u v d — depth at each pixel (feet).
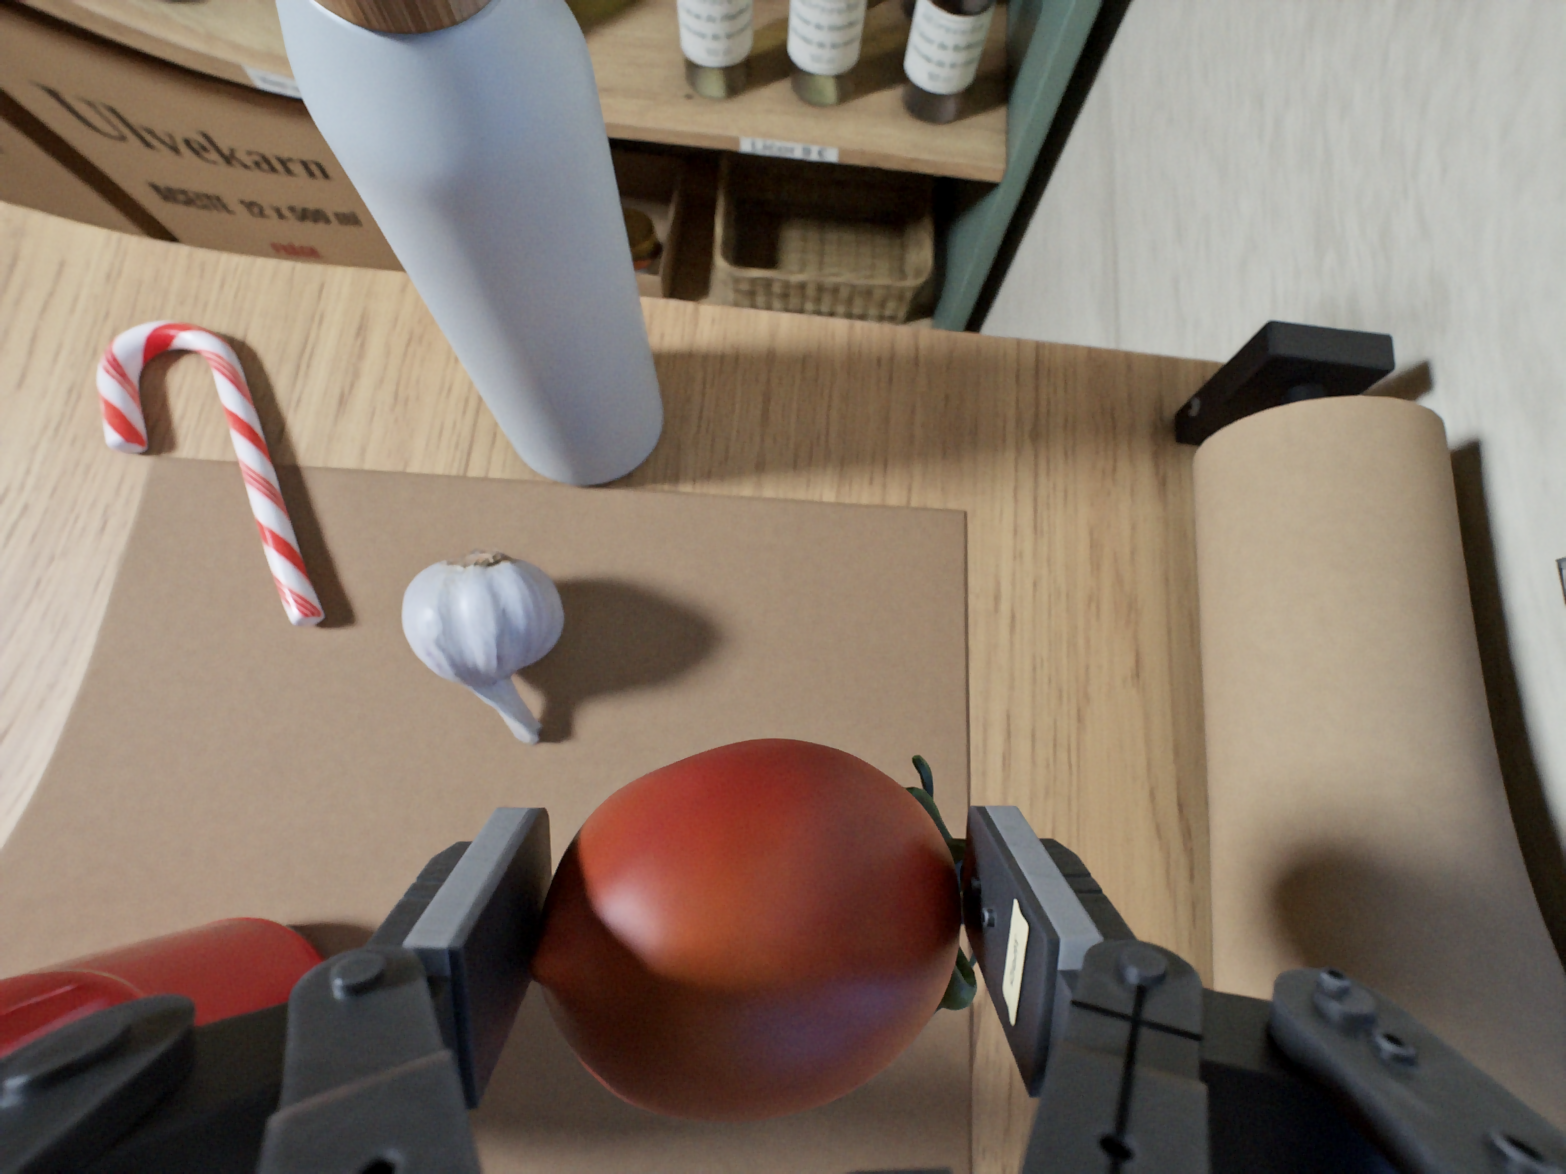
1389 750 0.795
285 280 1.193
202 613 1.059
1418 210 1.136
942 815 1.058
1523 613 0.906
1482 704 0.833
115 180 3.422
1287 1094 0.261
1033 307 2.959
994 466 1.194
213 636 1.052
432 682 1.058
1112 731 1.103
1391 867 0.768
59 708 1.021
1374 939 0.758
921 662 1.109
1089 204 2.456
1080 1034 0.255
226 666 1.044
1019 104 2.700
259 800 1.005
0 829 0.986
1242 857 0.863
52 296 1.160
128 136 3.208
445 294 0.737
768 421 1.188
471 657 0.920
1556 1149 0.234
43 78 3.081
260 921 0.904
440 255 0.679
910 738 1.081
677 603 1.106
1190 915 1.047
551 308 0.765
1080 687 1.116
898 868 0.383
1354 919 0.768
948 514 1.167
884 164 2.827
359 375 1.162
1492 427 0.971
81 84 3.059
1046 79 2.437
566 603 1.096
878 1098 0.968
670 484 1.152
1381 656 0.819
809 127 2.782
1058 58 2.368
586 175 0.674
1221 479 0.979
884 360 1.226
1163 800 1.084
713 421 1.182
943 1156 0.955
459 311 0.759
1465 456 0.999
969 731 1.090
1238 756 0.891
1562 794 0.861
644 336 0.964
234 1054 0.263
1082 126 2.575
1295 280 1.390
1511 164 1.031
